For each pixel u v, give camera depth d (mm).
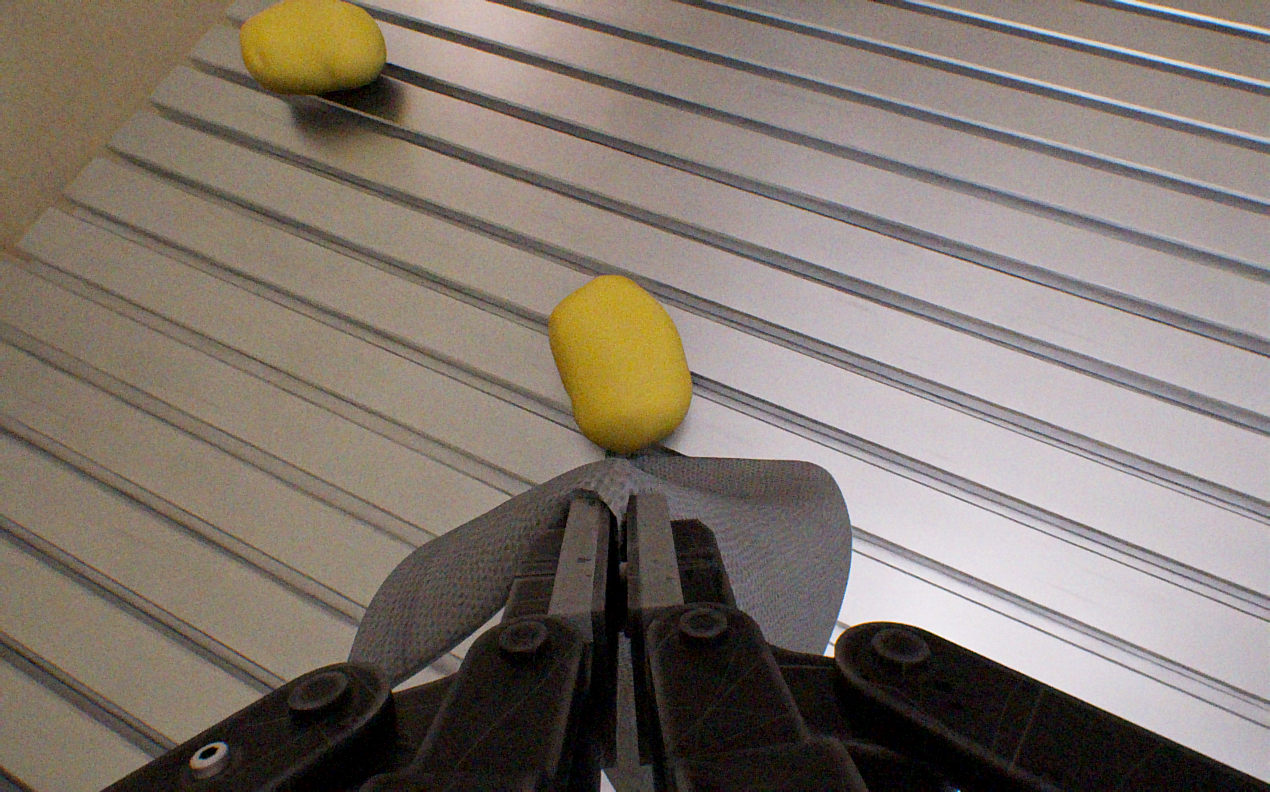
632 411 260
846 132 355
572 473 116
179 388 327
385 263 360
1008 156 341
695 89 374
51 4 442
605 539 88
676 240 337
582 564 82
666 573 78
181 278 352
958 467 284
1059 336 303
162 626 292
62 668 281
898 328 310
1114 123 344
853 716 57
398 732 60
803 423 304
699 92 373
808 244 331
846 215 342
